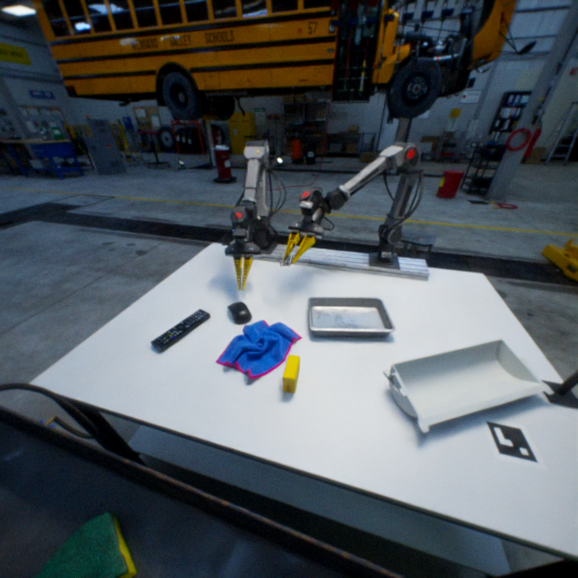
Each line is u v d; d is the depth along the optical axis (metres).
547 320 1.867
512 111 8.614
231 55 5.738
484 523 0.396
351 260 1.068
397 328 0.772
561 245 3.003
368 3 3.755
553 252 2.632
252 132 11.306
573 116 9.084
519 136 4.120
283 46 5.394
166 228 3.540
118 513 0.282
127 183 6.223
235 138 11.488
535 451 0.482
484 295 0.917
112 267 2.581
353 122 10.281
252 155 0.931
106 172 7.205
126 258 2.752
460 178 4.682
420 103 5.375
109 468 0.316
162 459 0.897
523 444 0.492
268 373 0.634
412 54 5.570
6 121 6.857
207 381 0.615
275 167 8.395
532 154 8.678
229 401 0.571
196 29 5.631
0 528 0.272
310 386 0.603
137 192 5.402
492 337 0.738
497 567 0.676
